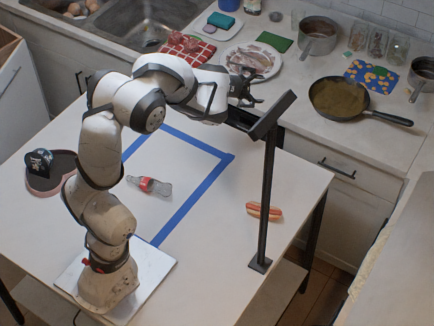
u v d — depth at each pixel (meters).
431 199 0.842
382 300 0.736
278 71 2.394
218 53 2.477
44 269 1.835
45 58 2.935
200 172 2.098
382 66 2.411
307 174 2.087
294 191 2.036
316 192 2.032
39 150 2.052
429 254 0.755
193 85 1.551
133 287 1.764
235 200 2.012
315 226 2.298
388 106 2.249
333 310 2.666
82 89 2.916
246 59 2.424
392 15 2.370
